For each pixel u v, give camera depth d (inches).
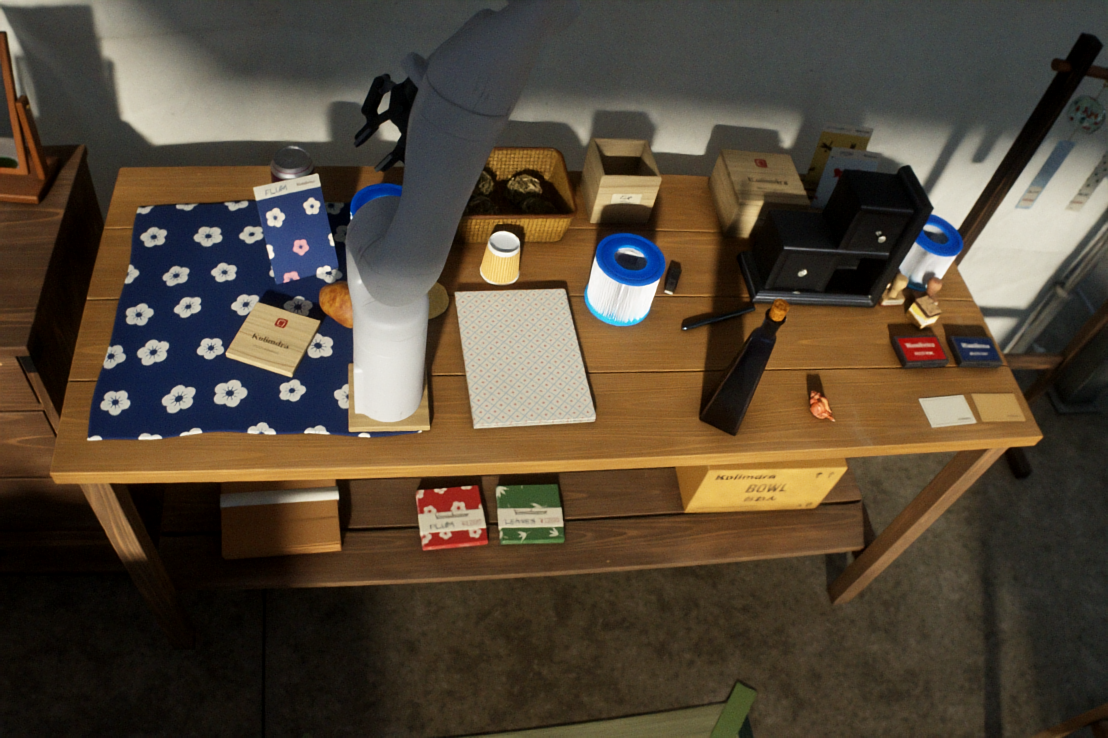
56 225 48.94
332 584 63.69
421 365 44.86
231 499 64.69
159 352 47.65
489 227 55.09
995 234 81.48
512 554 67.25
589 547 68.64
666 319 55.11
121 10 51.80
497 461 47.07
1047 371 84.88
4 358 44.35
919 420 53.50
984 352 57.23
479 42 30.66
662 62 61.70
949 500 62.38
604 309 54.13
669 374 52.50
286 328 49.26
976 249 82.86
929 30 61.76
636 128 66.32
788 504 72.73
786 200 58.85
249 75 58.62
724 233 60.61
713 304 56.55
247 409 46.44
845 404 53.30
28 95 56.14
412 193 34.63
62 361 50.17
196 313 49.66
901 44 62.43
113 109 57.38
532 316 52.89
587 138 66.22
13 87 45.22
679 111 65.40
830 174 60.68
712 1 57.84
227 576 62.33
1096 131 71.64
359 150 64.73
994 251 83.46
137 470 43.19
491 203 56.80
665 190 62.60
